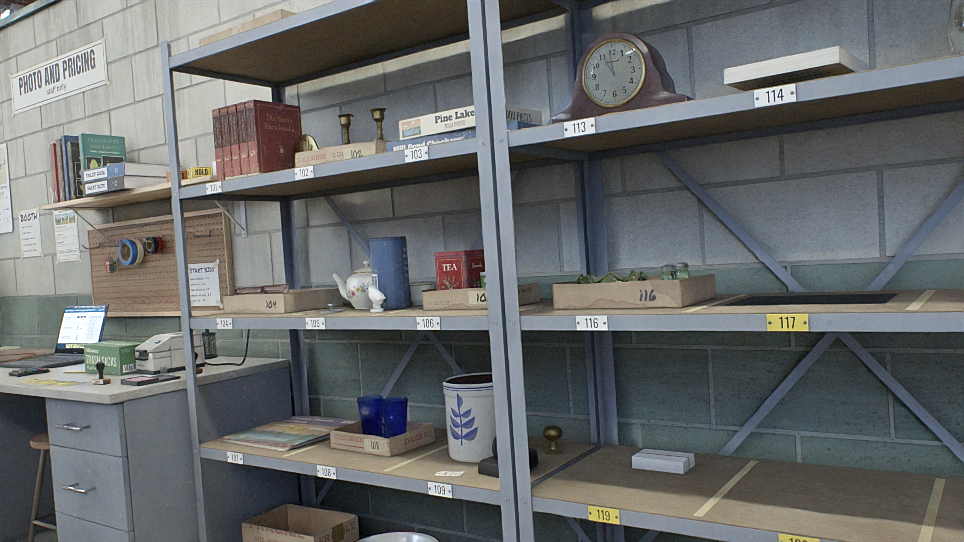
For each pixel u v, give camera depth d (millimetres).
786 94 1334
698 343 1956
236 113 2371
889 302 1408
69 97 3596
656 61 1684
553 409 2211
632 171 2027
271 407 2725
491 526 2363
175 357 2647
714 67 1888
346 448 2198
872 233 1713
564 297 1732
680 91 1940
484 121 1694
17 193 3943
